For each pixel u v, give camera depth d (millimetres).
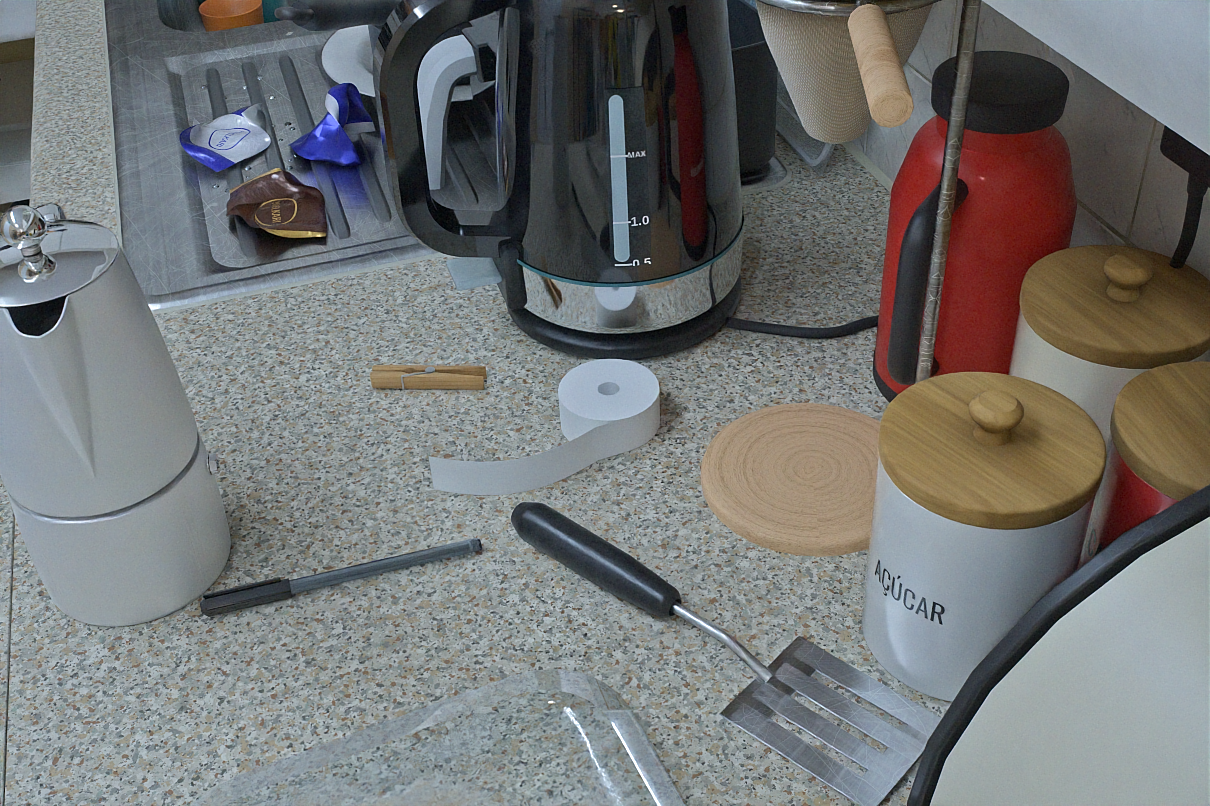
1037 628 525
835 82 584
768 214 997
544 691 653
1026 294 678
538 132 779
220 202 1055
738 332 881
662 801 601
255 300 936
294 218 1024
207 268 967
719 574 710
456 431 813
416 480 779
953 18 884
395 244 982
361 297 933
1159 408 602
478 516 753
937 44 909
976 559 576
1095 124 763
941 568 587
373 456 798
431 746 630
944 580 590
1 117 2154
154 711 654
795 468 761
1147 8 250
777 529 723
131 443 641
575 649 673
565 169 782
